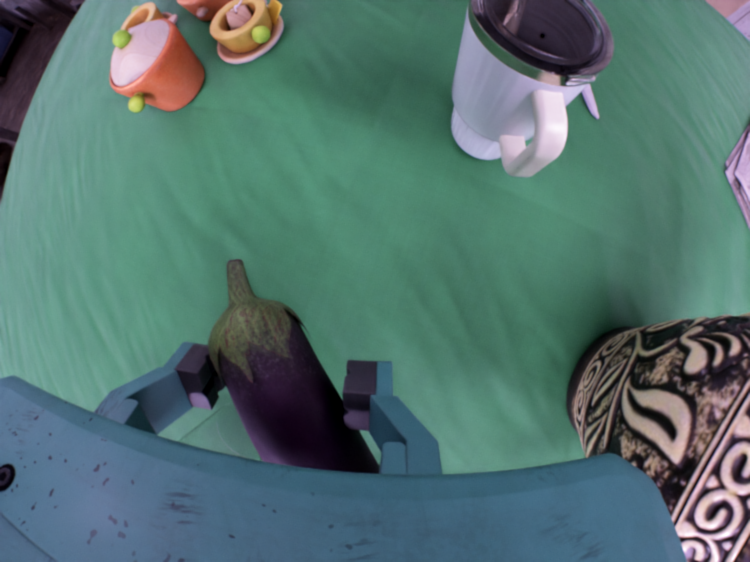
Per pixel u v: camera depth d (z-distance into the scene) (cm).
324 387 9.4
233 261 9.6
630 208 19.4
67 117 26.1
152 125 24.0
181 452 5.3
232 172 23.0
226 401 23.6
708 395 7.0
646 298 19.4
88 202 25.3
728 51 15.8
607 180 19.6
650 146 18.8
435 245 21.4
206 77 23.2
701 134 17.8
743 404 5.4
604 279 19.9
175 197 23.7
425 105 21.1
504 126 13.6
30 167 27.5
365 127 21.7
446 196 21.2
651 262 19.2
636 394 11.2
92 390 26.0
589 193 19.8
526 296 20.7
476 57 10.3
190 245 23.6
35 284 27.3
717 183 17.7
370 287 22.0
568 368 20.4
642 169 19.1
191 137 23.4
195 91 22.5
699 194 18.2
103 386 25.7
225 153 23.0
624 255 19.6
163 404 8.4
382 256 21.8
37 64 142.5
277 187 22.6
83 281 25.6
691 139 18.0
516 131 13.8
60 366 26.9
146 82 17.2
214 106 23.1
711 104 17.2
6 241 28.7
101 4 25.8
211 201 23.3
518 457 20.9
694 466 6.2
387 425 7.8
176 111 23.6
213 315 23.5
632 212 19.4
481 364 21.2
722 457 5.3
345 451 8.8
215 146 23.1
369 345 22.1
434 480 5.3
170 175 23.8
